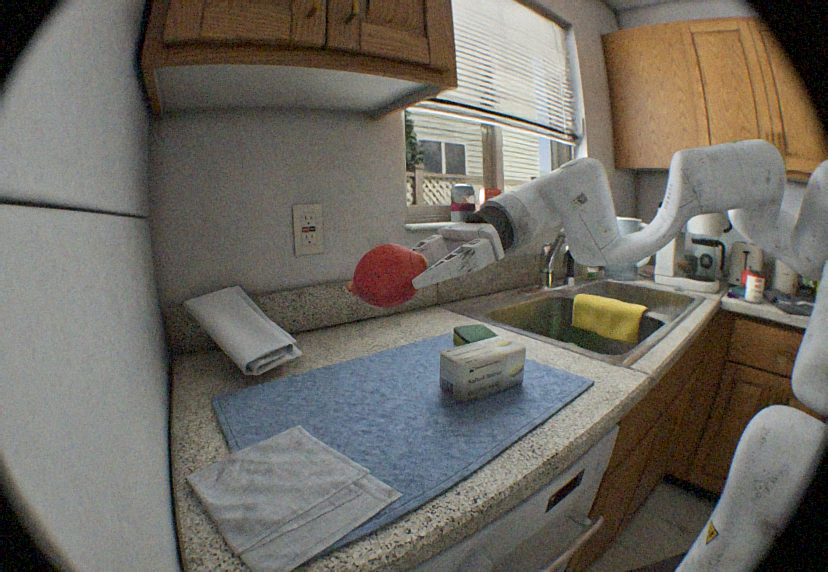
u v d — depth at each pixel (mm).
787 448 141
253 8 366
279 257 775
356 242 871
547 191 434
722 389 956
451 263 380
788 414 160
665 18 1205
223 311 627
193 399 491
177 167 617
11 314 81
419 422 444
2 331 72
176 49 337
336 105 736
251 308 677
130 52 281
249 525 260
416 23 498
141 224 476
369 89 640
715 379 998
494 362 486
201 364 623
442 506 301
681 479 1149
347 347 719
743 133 907
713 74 935
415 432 422
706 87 988
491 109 1097
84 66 146
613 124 1465
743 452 183
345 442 403
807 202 209
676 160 331
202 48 357
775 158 236
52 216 131
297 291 791
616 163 1507
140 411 286
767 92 737
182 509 269
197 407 469
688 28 940
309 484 321
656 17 1248
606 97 1421
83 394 150
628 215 1666
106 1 144
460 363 475
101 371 195
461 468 351
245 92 570
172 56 338
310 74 531
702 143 1090
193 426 419
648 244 379
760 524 148
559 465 364
